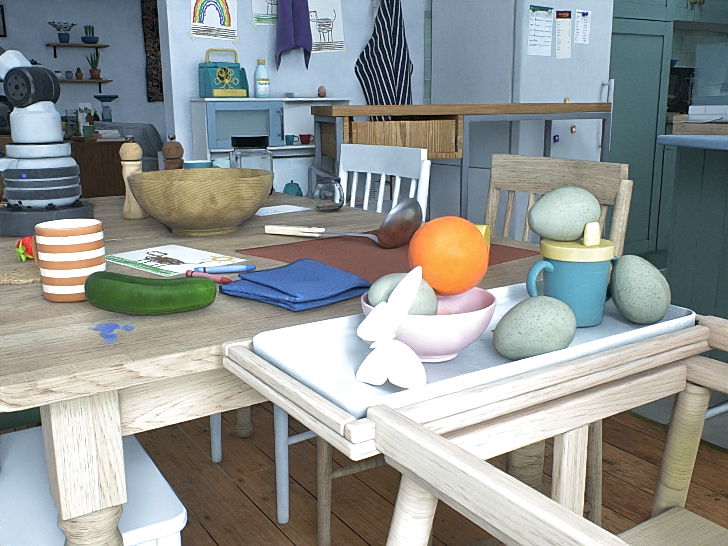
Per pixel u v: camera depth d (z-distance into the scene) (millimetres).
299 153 3520
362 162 2104
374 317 669
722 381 712
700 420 760
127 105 9190
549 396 642
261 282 932
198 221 1359
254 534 1756
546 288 809
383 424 531
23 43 8441
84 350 753
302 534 1754
